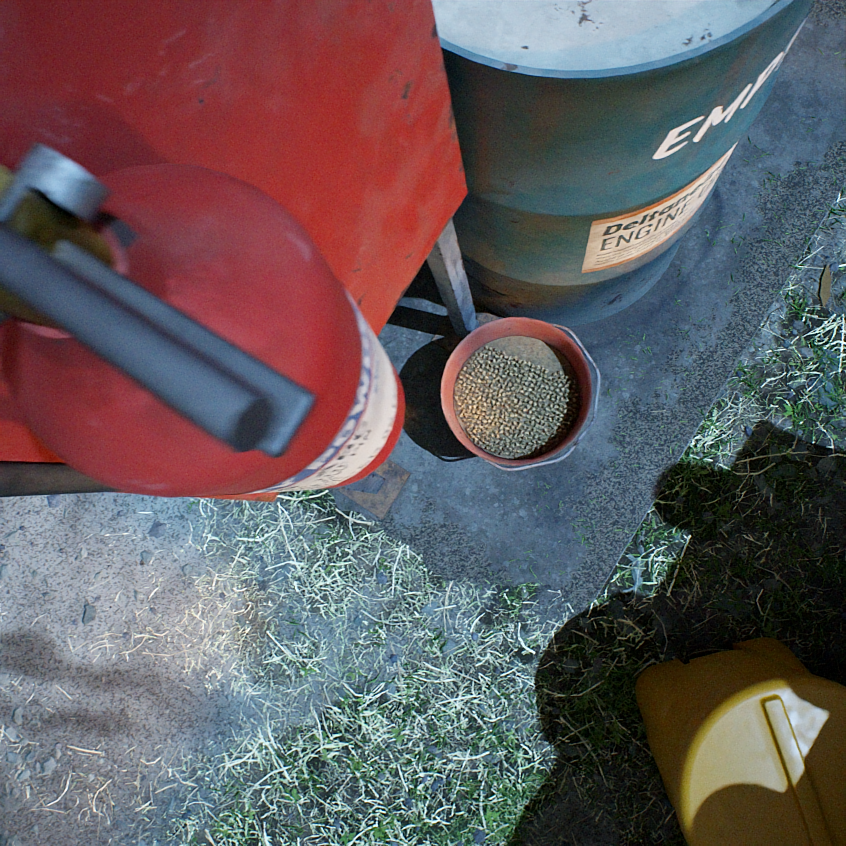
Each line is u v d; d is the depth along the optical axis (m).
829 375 1.432
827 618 1.371
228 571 1.562
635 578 1.434
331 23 0.486
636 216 0.994
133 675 1.561
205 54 0.400
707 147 0.878
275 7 0.430
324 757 1.476
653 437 1.462
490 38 0.703
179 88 0.397
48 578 1.623
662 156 0.833
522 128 0.770
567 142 0.780
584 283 1.226
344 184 0.626
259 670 1.521
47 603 1.615
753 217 1.493
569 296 1.320
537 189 0.903
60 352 0.237
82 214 0.207
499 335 1.334
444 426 1.530
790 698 1.003
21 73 0.311
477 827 1.413
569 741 1.410
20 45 0.304
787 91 1.520
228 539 1.572
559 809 1.395
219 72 0.418
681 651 1.402
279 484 0.390
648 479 1.452
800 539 1.398
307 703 1.497
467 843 1.412
